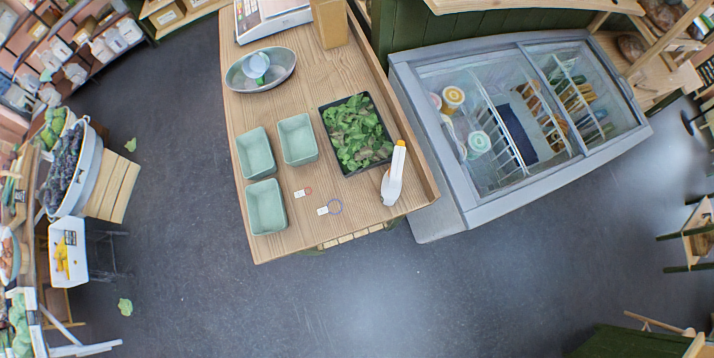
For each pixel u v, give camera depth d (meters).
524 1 0.505
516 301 1.438
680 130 1.835
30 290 0.653
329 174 0.765
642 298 1.380
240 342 1.371
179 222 1.569
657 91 0.873
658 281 1.404
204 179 1.651
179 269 1.483
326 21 0.767
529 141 1.019
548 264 1.495
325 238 0.716
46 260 1.182
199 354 1.333
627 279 1.434
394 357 1.363
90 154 1.160
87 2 1.111
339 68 0.869
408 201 0.744
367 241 1.549
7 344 0.463
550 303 1.425
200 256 1.511
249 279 1.480
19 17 0.818
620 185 1.641
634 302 1.378
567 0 0.520
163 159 1.696
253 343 1.373
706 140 1.829
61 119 1.178
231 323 1.402
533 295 1.444
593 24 0.918
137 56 2.032
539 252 1.518
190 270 1.484
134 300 1.404
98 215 1.317
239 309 1.428
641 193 1.622
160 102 1.841
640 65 0.758
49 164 1.712
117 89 1.920
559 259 1.501
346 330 1.408
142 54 2.034
